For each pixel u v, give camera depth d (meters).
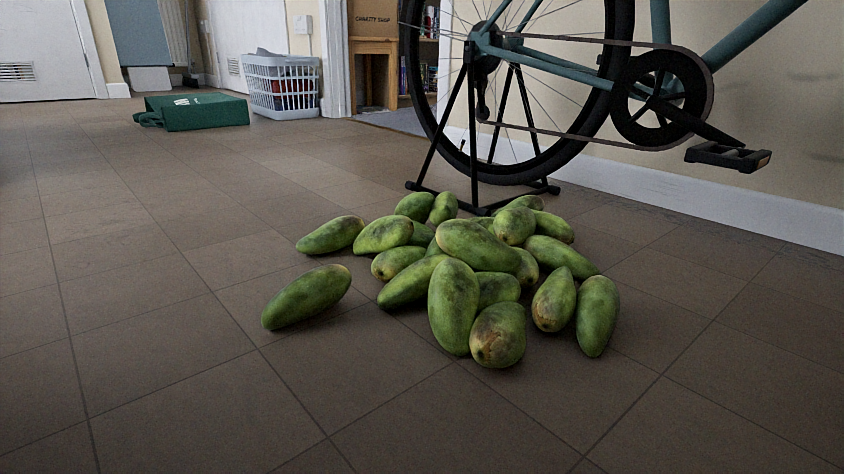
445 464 0.440
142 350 0.588
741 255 0.898
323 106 2.349
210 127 1.996
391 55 2.486
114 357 0.574
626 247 0.921
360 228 0.879
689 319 0.683
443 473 0.431
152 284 0.743
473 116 1.044
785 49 0.903
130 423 0.477
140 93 3.105
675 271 0.828
